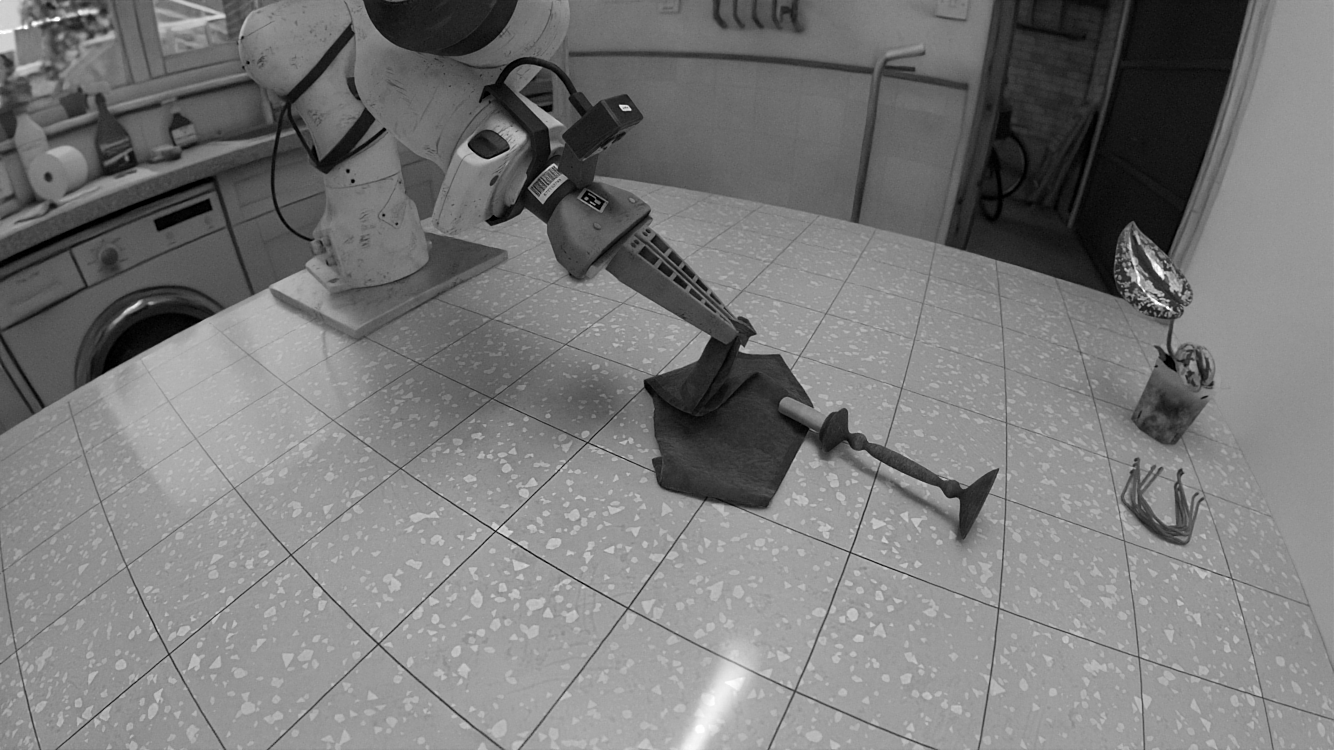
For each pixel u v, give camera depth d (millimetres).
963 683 260
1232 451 402
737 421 454
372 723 245
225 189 1054
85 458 399
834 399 496
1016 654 270
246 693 246
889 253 820
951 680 263
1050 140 3813
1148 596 286
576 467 423
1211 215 551
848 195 1608
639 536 366
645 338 589
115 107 1049
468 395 502
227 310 677
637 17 1663
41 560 292
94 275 841
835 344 580
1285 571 273
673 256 403
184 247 1016
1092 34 3171
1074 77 3434
